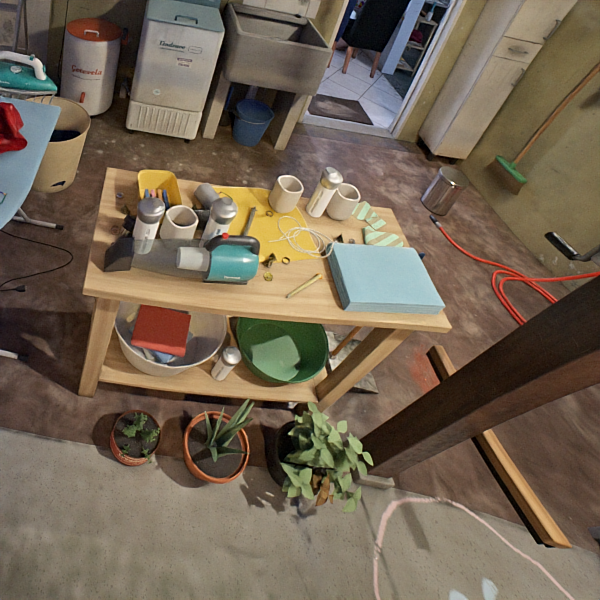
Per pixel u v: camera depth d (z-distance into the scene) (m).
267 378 1.336
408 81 4.365
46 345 1.619
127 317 1.569
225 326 1.381
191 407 1.455
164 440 1.342
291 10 2.874
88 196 2.390
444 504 1.253
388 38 4.065
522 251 2.305
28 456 1.249
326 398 1.299
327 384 1.299
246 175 2.703
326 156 2.976
